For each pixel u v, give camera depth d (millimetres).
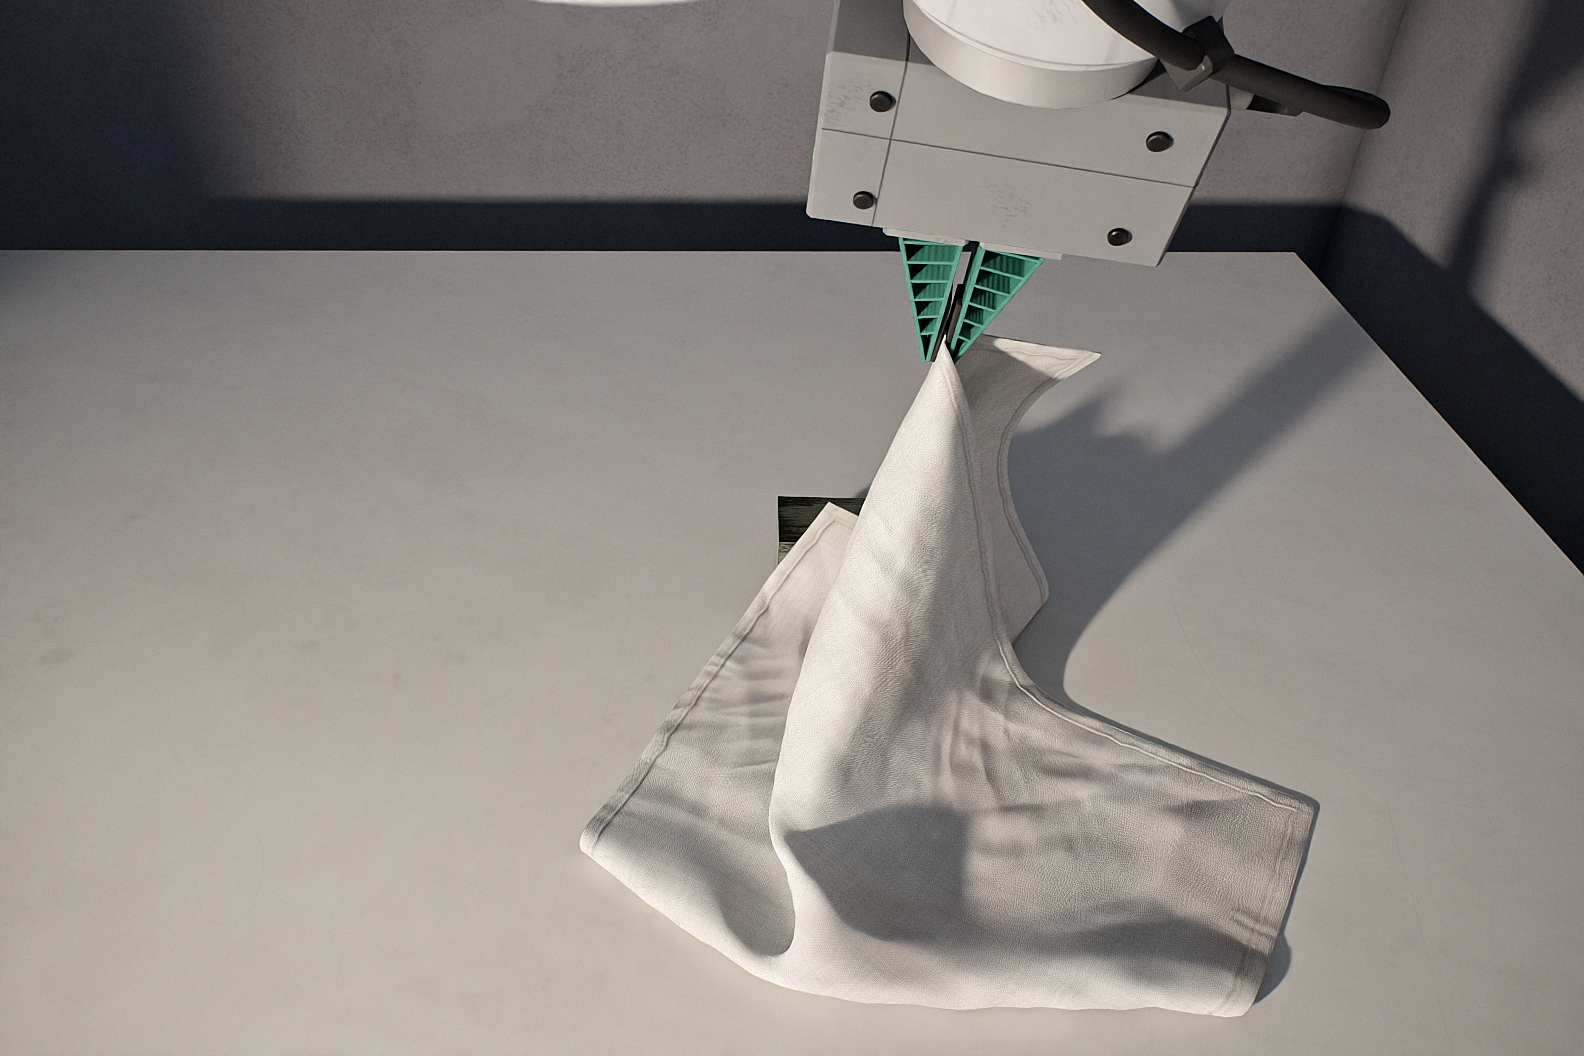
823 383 748
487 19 976
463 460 672
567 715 532
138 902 453
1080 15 297
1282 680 568
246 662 548
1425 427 739
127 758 504
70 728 515
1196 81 313
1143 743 532
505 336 775
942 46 333
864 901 449
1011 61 319
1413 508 675
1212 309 843
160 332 761
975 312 451
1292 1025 435
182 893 457
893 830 485
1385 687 567
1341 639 591
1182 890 475
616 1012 428
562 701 539
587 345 771
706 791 502
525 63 998
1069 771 519
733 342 781
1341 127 1096
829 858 464
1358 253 1113
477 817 489
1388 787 521
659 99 1025
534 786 502
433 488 652
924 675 501
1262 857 488
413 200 1057
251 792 494
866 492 665
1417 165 1025
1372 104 326
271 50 975
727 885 461
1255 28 1037
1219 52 310
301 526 623
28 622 562
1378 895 479
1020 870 478
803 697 481
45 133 996
